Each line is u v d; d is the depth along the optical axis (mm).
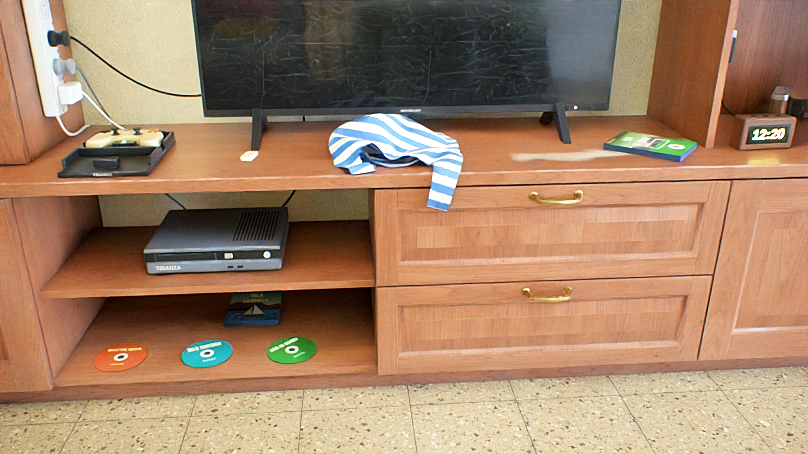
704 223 1492
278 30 1533
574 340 1589
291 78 1575
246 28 1526
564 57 1607
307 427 1518
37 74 1484
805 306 1598
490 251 1482
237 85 1572
